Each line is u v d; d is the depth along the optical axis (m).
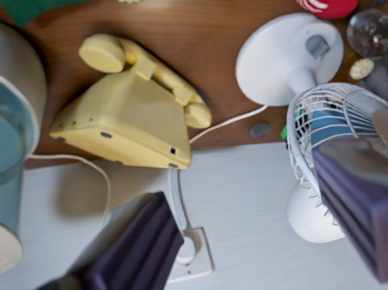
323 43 0.389
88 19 0.266
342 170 0.052
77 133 0.306
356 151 0.057
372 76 0.666
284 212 0.594
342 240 0.609
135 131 0.299
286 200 0.611
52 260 0.378
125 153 0.370
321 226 0.363
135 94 0.307
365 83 0.656
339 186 0.051
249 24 0.371
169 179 0.504
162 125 0.341
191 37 0.353
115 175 0.497
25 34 0.237
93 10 0.260
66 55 0.288
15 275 0.338
